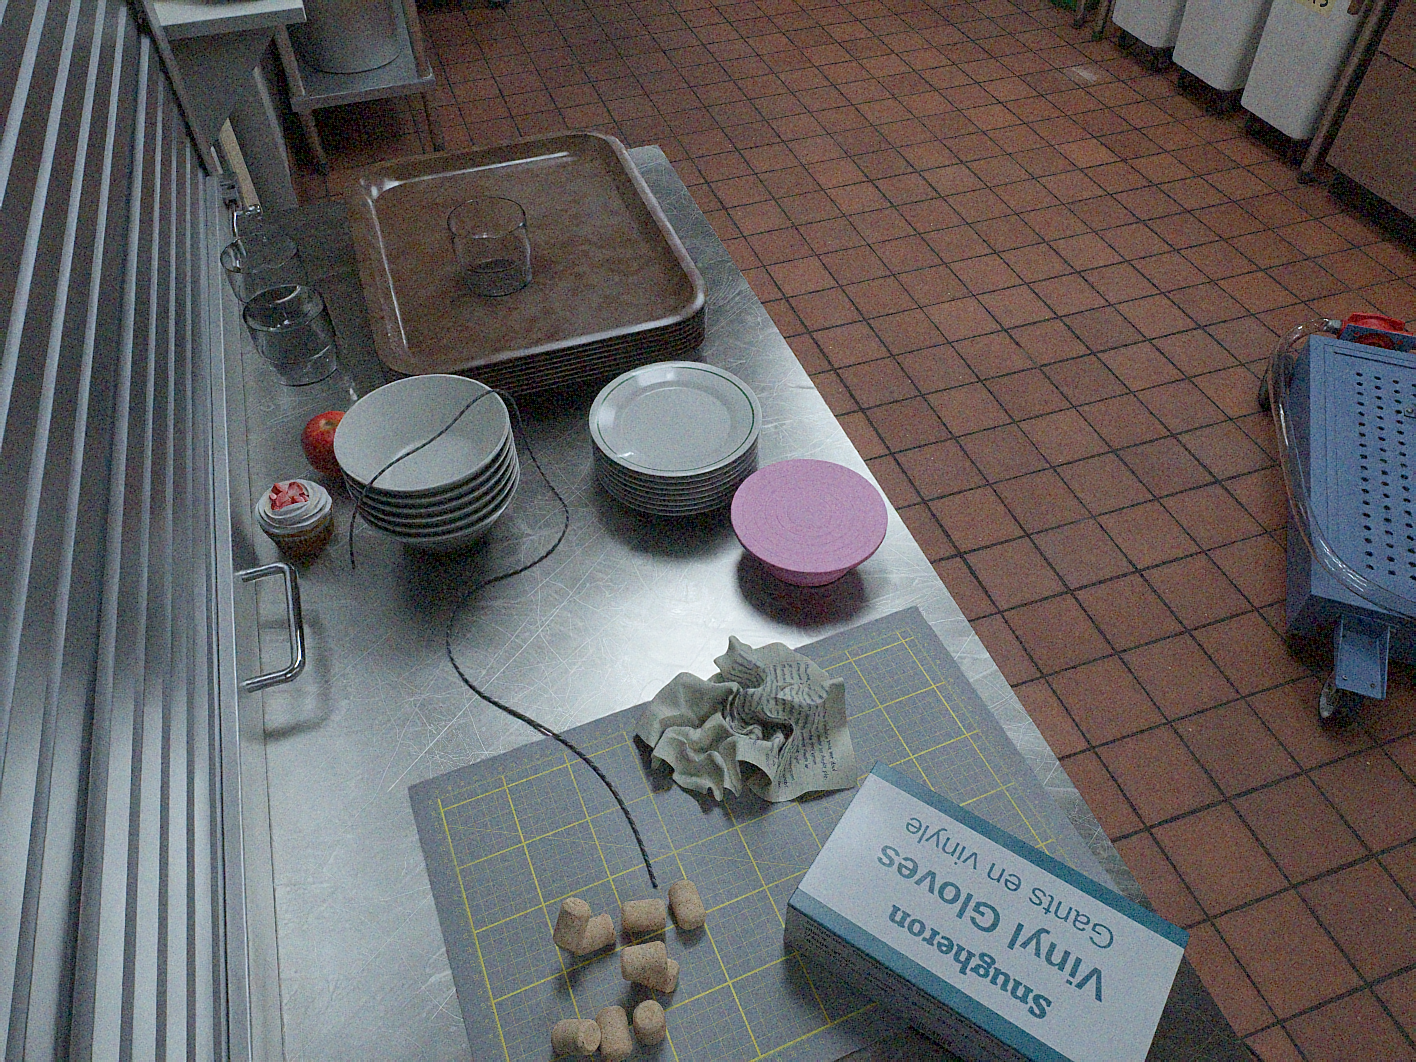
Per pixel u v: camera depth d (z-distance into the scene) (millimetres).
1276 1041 1493
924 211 3039
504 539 963
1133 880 734
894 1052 659
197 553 817
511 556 948
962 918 648
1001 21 3964
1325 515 1944
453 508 870
